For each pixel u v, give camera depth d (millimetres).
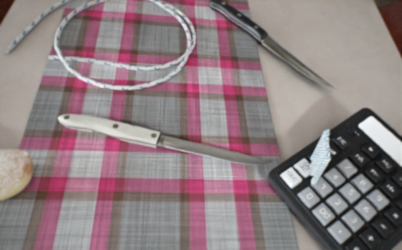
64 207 334
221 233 339
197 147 387
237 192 368
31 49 457
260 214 356
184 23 520
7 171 310
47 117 394
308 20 579
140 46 485
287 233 348
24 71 432
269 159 399
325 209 346
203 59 486
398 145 398
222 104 440
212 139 405
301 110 454
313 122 444
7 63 437
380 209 351
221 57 493
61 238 317
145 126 404
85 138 384
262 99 454
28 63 441
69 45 468
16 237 312
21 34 463
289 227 352
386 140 401
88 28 494
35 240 313
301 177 368
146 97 431
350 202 354
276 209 362
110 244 319
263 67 495
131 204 345
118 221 333
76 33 484
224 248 331
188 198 357
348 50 544
